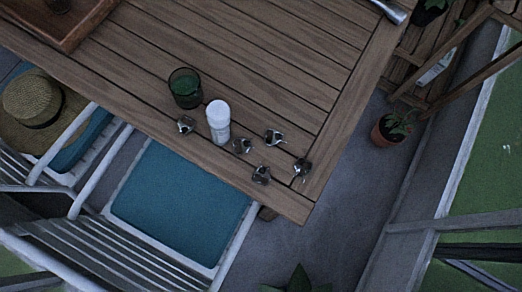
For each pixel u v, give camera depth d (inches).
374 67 37.57
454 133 55.49
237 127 34.19
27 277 32.91
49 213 57.56
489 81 53.33
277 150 33.74
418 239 48.01
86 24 35.02
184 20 37.68
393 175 64.29
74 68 34.92
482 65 58.98
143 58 35.86
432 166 56.88
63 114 43.22
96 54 35.60
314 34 38.33
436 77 65.89
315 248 59.09
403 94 65.01
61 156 42.70
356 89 36.53
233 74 36.00
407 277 43.72
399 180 64.07
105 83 34.64
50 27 35.88
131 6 37.78
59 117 42.87
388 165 64.84
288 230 59.73
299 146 34.06
